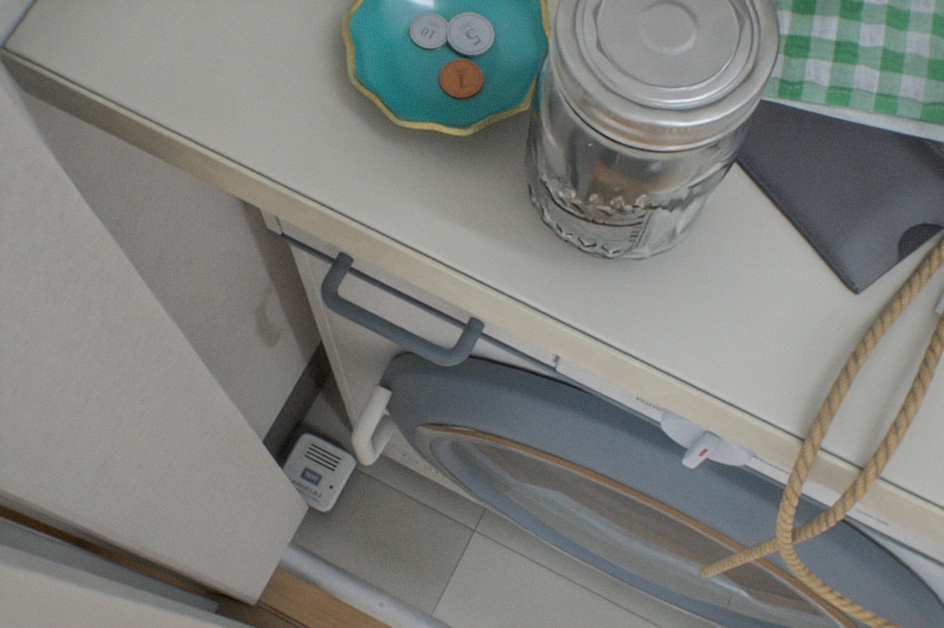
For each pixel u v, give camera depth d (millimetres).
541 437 739
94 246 533
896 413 461
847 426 459
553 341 489
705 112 355
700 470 687
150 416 709
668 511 726
